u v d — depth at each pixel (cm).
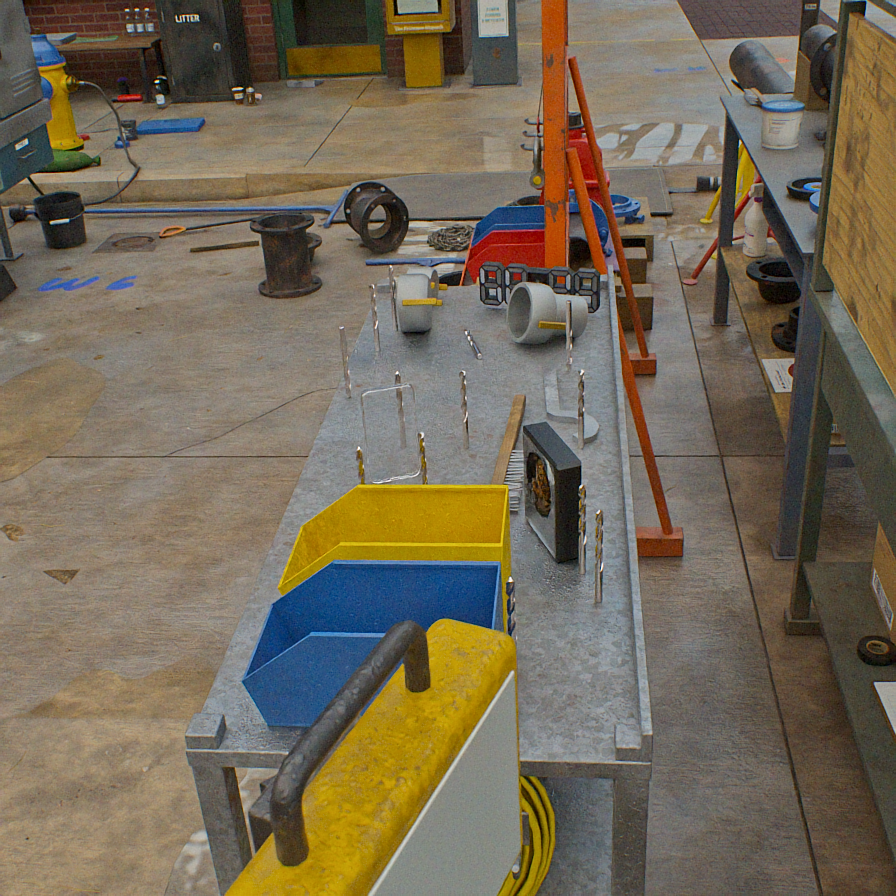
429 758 53.9
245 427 387.7
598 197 452.2
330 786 52.4
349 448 180.3
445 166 673.3
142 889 217.8
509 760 63.0
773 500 327.7
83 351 455.0
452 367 205.2
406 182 642.3
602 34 1055.7
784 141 337.5
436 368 205.2
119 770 246.4
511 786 64.1
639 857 123.7
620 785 118.8
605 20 1128.3
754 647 270.7
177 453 373.9
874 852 215.8
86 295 512.4
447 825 55.8
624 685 127.3
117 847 227.4
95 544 327.6
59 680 274.6
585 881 150.4
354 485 169.9
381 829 50.2
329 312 477.1
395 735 55.1
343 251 546.2
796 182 301.5
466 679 58.4
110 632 290.3
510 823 65.1
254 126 797.5
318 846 49.3
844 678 228.2
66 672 277.1
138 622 293.4
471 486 142.8
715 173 627.9
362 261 531.8
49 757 251.2
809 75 355.9
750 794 230.3
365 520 147.1
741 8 1147.9
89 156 720.5
